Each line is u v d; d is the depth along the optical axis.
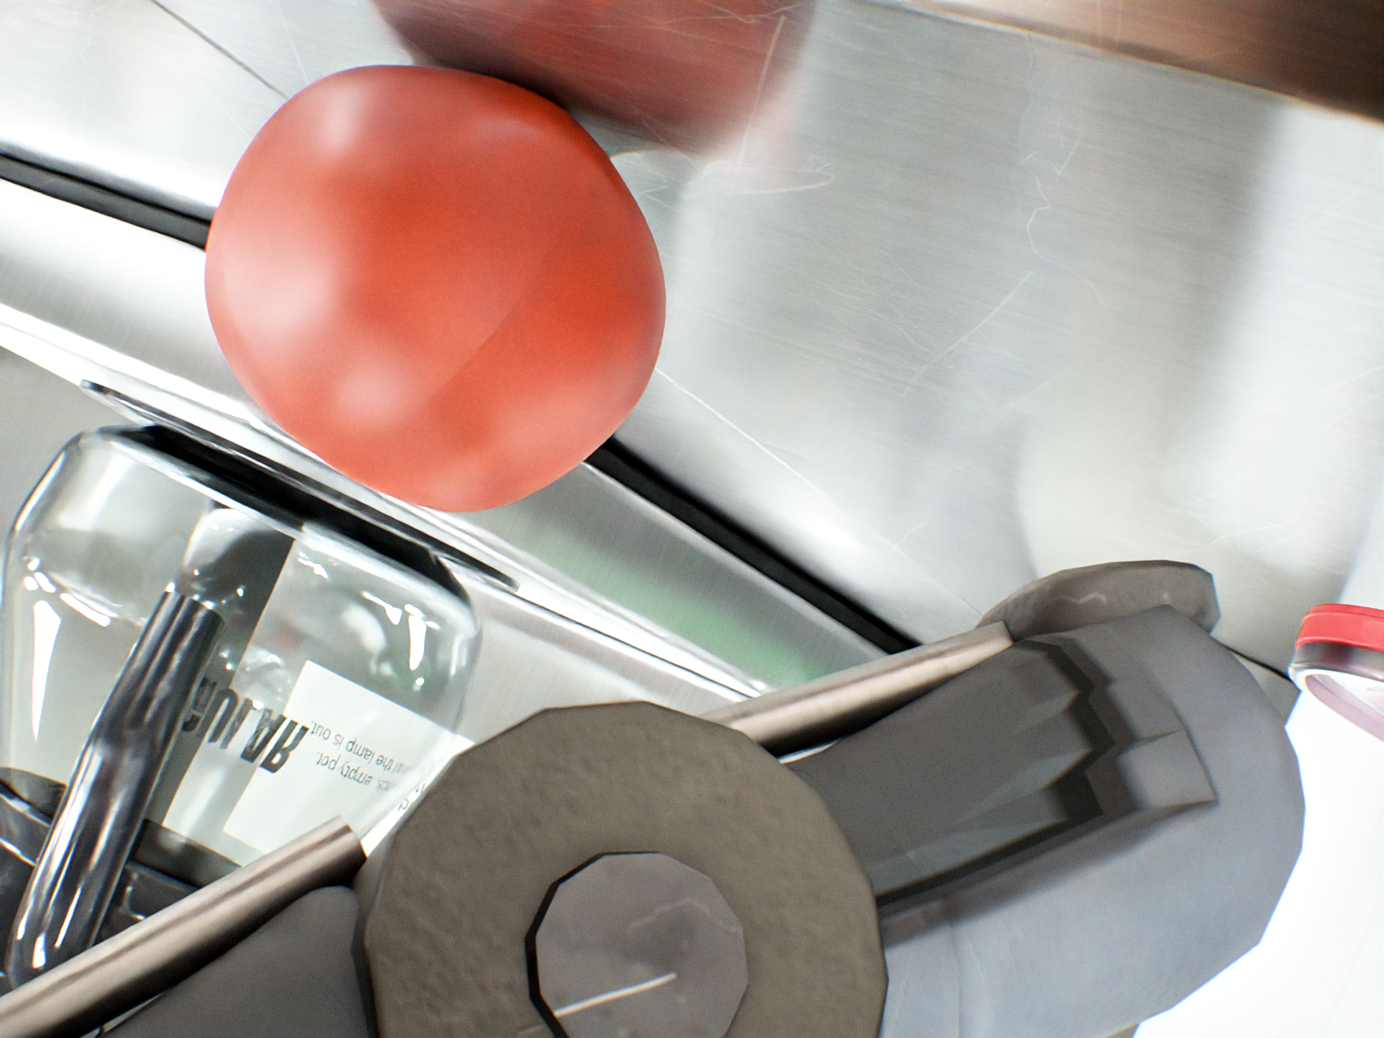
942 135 0.236
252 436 0.553
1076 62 0.197
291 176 0.284
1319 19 0.183
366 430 0.284
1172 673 0.065
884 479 0.489
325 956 0.056
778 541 0.711
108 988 0.058
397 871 0.055
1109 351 0.293
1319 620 0.217
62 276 0.571
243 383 0.302
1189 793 0.063
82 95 0.457
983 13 0.199
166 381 0.542
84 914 0.586
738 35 0.234
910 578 0.649
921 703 0.067
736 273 0.351
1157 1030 0.403
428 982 0.054
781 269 0.334
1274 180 0.203
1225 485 0.339
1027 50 0.200
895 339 0.346
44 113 0.505
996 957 0.060
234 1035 0.055
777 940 0.057
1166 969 0.064
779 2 0.218
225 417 0.533
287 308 0.281
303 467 0.594
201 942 0.059
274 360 0.285
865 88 0.233
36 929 0.584
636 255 0.290
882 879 0.061
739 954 0.057
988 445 0.397
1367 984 0.372
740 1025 0.056
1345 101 0.180
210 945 0.059
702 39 0.241
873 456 0.466
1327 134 0.185
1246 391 0.280
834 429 0.454
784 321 0.371
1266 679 0.499
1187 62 0.188
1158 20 0.190
